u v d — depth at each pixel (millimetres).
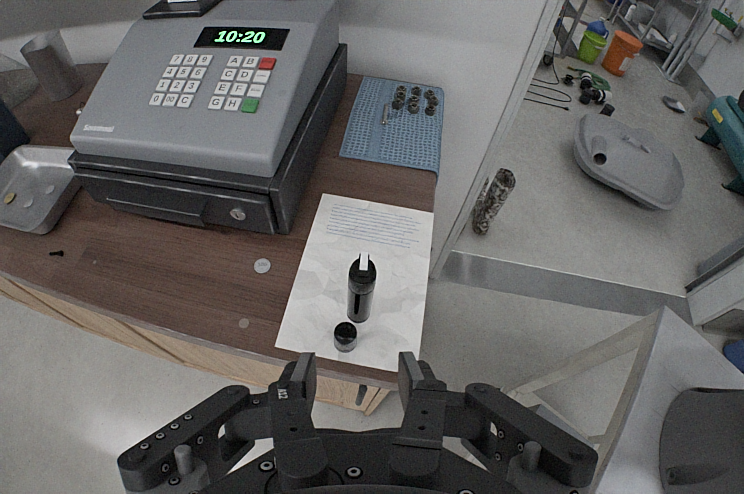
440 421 95
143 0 656
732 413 318
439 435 88
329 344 424
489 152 893
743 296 1149
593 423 1207
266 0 505
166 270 464
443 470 81
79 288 439
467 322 1432
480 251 1622
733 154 1978
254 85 423
